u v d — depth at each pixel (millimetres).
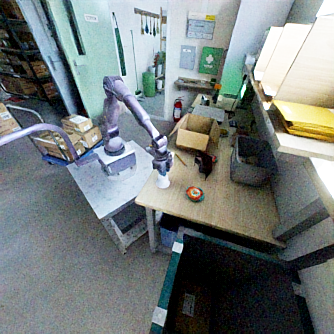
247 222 648
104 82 557
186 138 908
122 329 979
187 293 955
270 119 430
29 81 3338
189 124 1139
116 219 1264
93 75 2332
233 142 1066
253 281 666
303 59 390
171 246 1317
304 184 606
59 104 3406
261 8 1335
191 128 1157
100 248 1318
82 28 1968
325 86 413
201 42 2186
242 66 1649
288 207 664
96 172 1011
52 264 1205
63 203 1607
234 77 1738
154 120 3204
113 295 1098
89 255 1272
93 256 1269
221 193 754
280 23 1362
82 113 2838
